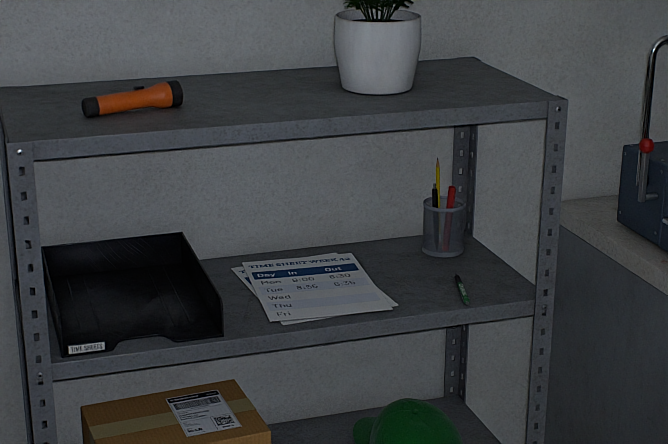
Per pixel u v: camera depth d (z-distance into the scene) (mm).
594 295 2324
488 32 2290
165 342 1894
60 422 2273
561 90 2382
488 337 2521
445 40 2267
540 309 2069
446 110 1891
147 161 2159
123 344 1886
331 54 2204
